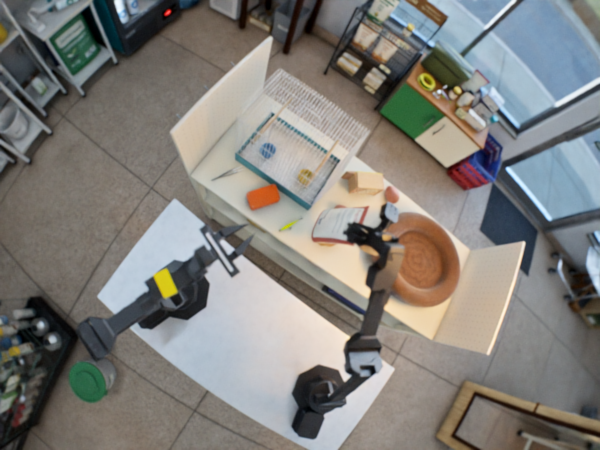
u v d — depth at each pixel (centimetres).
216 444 143.9
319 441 94.7
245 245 70.9
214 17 197.3
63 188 147.5
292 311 102.3
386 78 213.3
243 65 78.8
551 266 244.9
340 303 171.2
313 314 103.9
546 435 104.0
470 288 109.2
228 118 98.5
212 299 96.1
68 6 103.1
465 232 216.8
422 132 198.8
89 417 125.6
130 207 158.3
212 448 142.6
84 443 119.8
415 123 195.4
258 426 152.8
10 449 86.3
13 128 116.5
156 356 146.7
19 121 119.3
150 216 160.8
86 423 124.0
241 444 147.7
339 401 82.3
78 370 114.0
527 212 245.6
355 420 99.7
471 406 169.4
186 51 185.7
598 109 120.6
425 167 217.4
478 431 148.7
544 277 238.5
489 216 227.4
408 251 110.1
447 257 110.5
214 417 147.6
